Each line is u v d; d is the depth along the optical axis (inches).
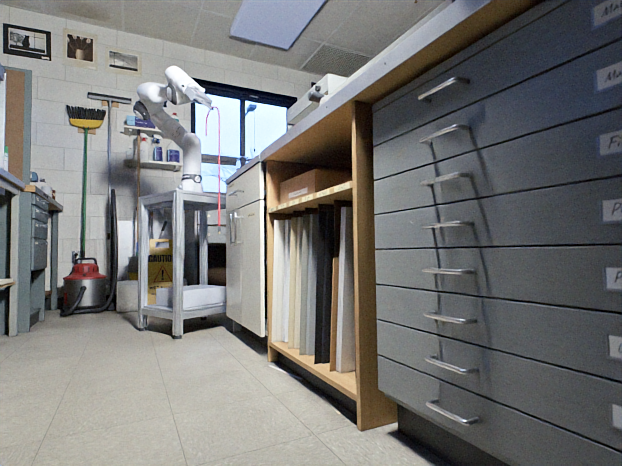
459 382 28.31
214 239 127.79
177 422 40.67
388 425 39.31
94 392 49.93
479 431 26.70
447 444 32.06
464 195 27.96
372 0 126.84
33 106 128.22
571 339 21.21
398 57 31.66
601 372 19.87
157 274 123.68
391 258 35.65
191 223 132.15
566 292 21.46
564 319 21.55
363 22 138.97
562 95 21.70
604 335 19.75
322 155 61.64
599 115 19.99
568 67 21.41
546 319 22.47
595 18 20.17
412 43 30.11
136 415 42.59
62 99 132.12
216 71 157.38
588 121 20.47
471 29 27.00
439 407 28.54
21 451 35.11
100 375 56.96
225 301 94.12
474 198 27.36
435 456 33.30
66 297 119.01
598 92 20.00
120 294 119.05
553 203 22.13
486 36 26.32
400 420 37.56
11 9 126.51
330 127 47.83
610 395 19.50
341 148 57.63
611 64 19.51
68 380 54.90
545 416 22.51
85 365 62.26
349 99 38.72
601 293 19.88
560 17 21.82
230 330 88.79
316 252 53.01
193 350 70.89
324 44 153.32
